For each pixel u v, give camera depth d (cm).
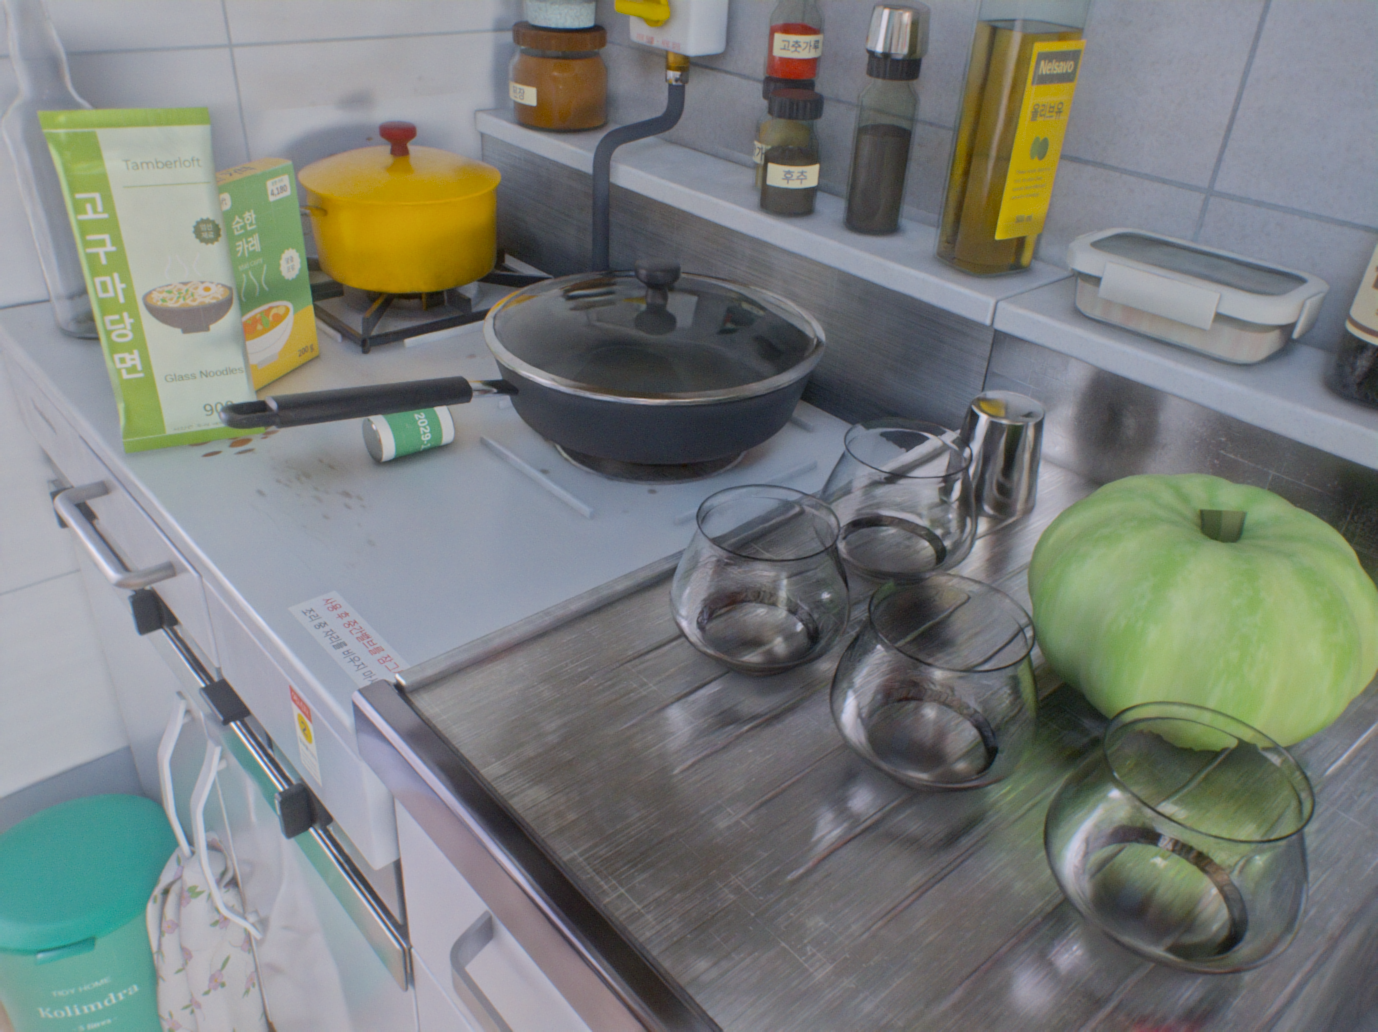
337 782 64.3
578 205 117.4
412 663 62.6
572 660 60.2
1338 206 72.5
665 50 114.8
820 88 101.0
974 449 74.2
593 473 82.0
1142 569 52.8
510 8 123.6
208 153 72.9
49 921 109.1
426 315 106.3
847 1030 42.3
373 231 99.1
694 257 106.0
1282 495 70.6
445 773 51.8
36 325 99.8
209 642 77.0
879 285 89.9
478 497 78.4
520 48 126.4
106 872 114.0
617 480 81.3
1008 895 48.1
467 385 74.0
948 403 88.3
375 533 73.8
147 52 102.3
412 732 54.0
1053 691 59.8
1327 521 69.1
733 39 107.2
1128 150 81.5
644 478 81.5
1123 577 53.2
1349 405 67.9
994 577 69.1
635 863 48.6
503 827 49.2
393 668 62.1
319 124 115.1
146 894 112.8
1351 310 67.7
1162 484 57.8
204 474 79.2
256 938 106.9
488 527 75.1
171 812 99.4
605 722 56.1
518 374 75.5
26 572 115.0
